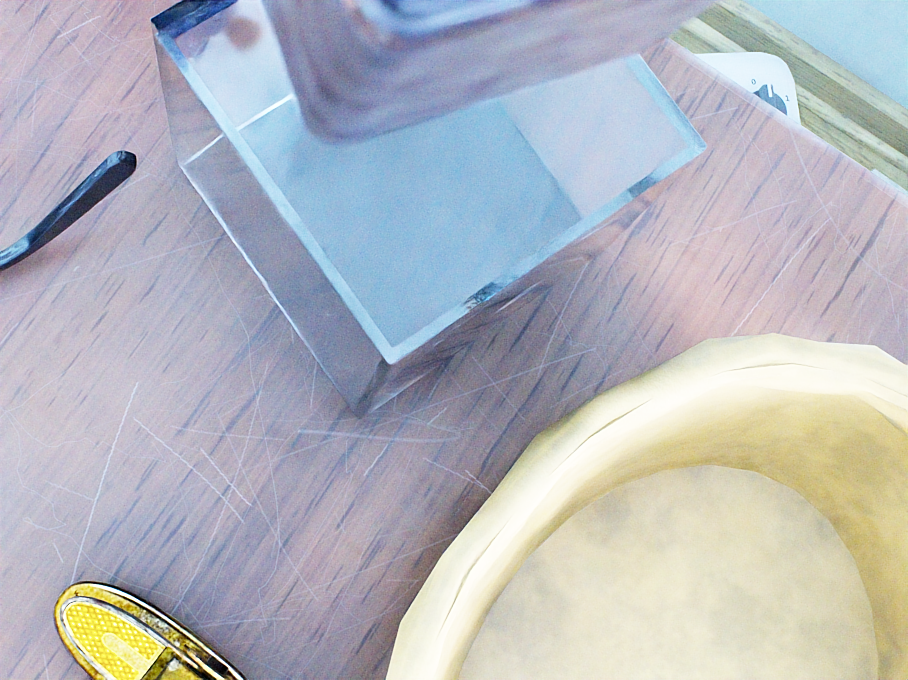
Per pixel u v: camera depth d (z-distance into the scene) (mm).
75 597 264
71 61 326
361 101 59
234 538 309
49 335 313
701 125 345
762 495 320
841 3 1177
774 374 281
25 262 315
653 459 308
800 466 313
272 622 307
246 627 306
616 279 334
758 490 320
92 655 262
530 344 328
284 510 312
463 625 283
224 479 311
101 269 317
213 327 318
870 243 345
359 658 307
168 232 321
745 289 338
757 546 317
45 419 309
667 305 334
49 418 309
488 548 265
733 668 310
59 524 305
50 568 302
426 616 261
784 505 320
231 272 321
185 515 309
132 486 308
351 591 310
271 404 316
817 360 281
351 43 51
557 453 270
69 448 308
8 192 318
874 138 1294
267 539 310
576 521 312
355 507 314
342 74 56
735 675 310
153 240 320
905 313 342
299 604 308
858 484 308
